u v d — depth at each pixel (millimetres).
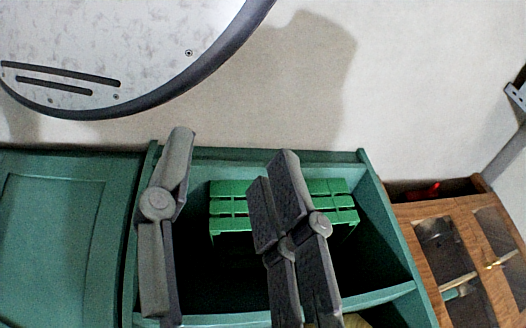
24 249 285
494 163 1139
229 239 850
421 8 504
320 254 106
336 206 695
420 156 957
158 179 95
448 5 503
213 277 886
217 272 905
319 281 98
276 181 143
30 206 356
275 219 141
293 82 599
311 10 474
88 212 426
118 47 212
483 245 827
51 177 429
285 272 119
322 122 717
